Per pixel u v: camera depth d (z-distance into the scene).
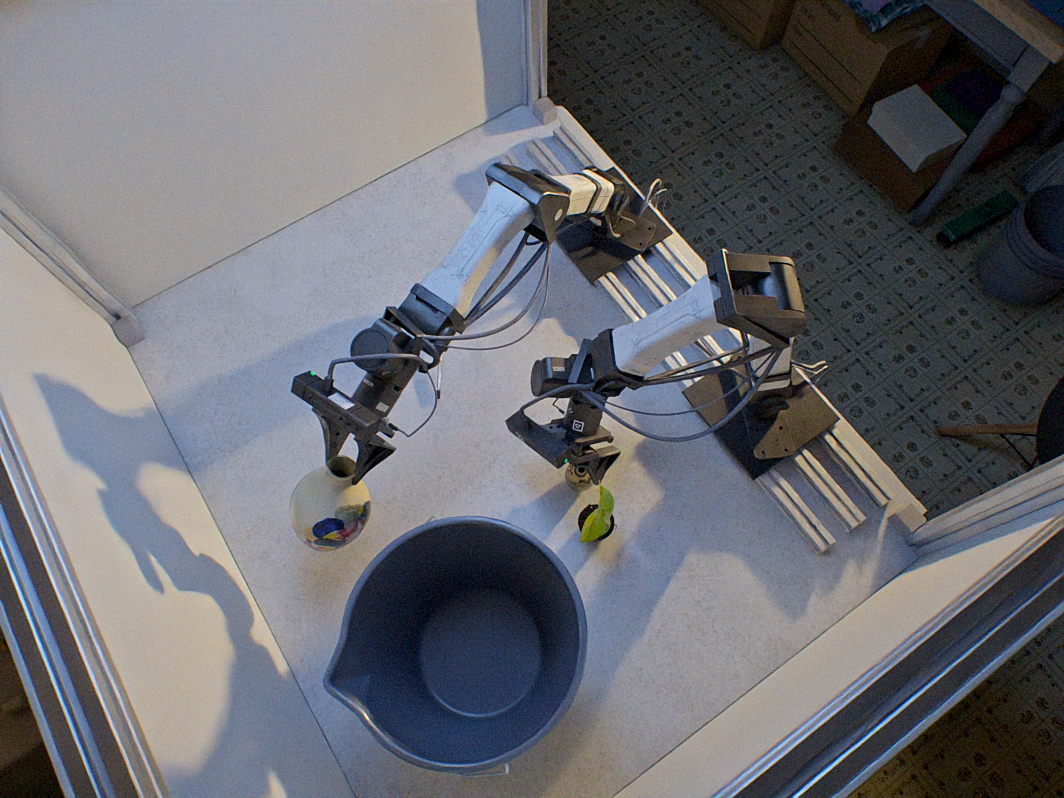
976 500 1.055
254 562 1.231
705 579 1.211
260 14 1.108
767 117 2.626
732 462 1.288
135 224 1.276
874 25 2.338
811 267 2.383
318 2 1.147
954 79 2.540
